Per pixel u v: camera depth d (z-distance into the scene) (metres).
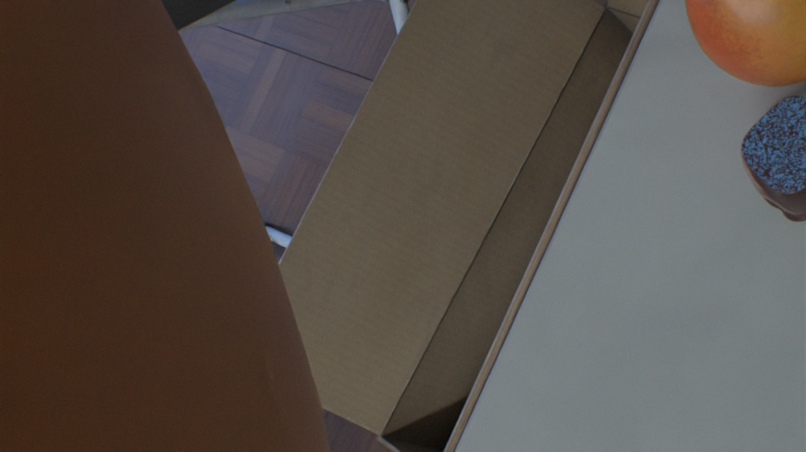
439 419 1.046
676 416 0.338
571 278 0.370
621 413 0.348
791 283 0.330
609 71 1.022
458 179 0.979
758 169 0.326
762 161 0.326
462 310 1.005
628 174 0.369
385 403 0.990
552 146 1.005
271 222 1.512
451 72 0.968
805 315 0.325
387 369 0.987
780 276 0.332
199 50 1.689
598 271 0.366
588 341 0.361
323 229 0.966
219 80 1.646
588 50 0.988
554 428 0.359
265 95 1.584
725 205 0.348
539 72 0.980
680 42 0.372
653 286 0.354
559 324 0.368
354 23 1.526
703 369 0.338
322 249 0.967
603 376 0.355
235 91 1.621
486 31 0.969
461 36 0.966
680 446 0.335
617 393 0.351
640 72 0.377
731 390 0.331
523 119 0.982
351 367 0.982
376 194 0.970
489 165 0.982
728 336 0.336
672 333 0.346
